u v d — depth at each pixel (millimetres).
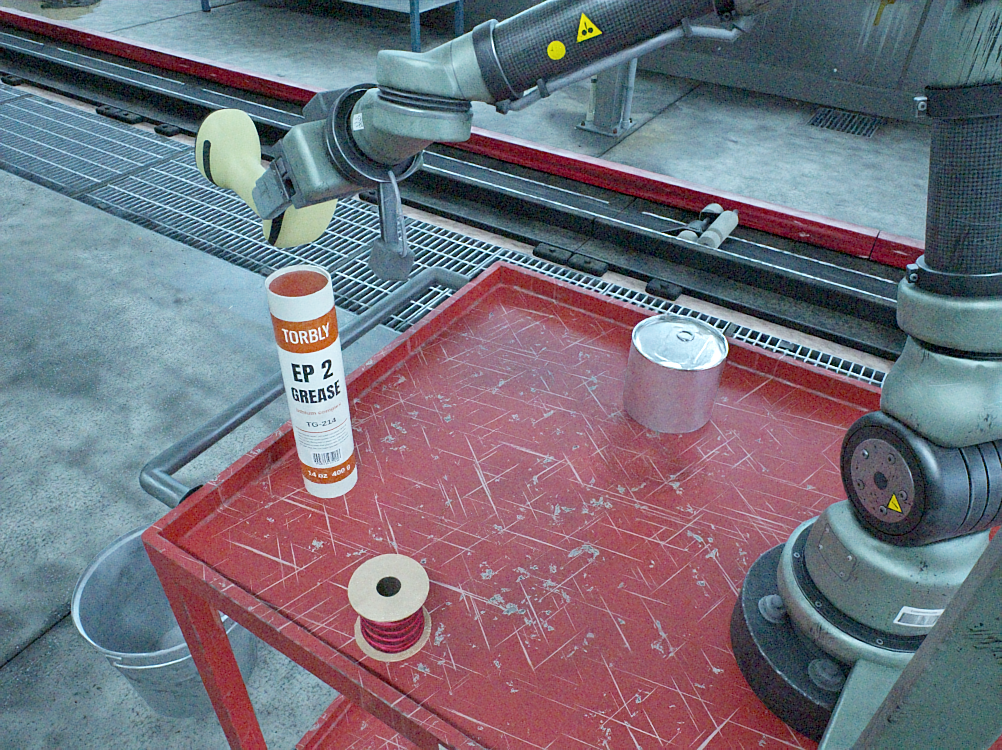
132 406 1964
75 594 1221
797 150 3453
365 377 862
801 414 858
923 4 3543
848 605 518
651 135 3560
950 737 287
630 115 3768
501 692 588
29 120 3557
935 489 436
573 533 714
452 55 437
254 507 731
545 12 418
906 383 451
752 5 389
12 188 2960
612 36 413
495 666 606
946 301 413
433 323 949
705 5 399
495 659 610
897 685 318
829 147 3491
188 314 2302
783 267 2548
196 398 1995
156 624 1418
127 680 1267
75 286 2412
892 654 510
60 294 2373
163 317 2286
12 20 4587
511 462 787
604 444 811
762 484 770
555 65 429
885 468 469
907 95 3727
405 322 2305
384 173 530
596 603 654
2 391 1999
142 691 1258
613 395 877
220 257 2601
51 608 1487
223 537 701
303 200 552
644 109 3842
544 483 764
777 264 2563
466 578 672
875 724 326
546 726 568
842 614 533
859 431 488
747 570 685
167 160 3207
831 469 789
